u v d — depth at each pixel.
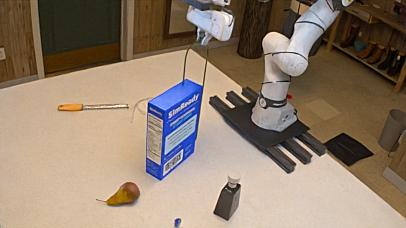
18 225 1.007
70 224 1.052
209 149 1.444
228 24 1.026
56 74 3.472
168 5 3.652
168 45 4.009
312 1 2.664
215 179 1.308
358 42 4.725
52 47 3.358
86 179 1.222
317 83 4.002
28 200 1.098
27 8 2.850
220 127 1.576
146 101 1.673
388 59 4.279
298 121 1.606
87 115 1.528
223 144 1.481
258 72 4.028
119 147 1.386
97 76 1.808
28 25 2.941
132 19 3.541
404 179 2.601
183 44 4.126
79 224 1.059
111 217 1.103
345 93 3.898
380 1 4.347
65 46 3.439
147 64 1.976
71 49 3.484
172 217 1.138
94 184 1.209
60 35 3.336
